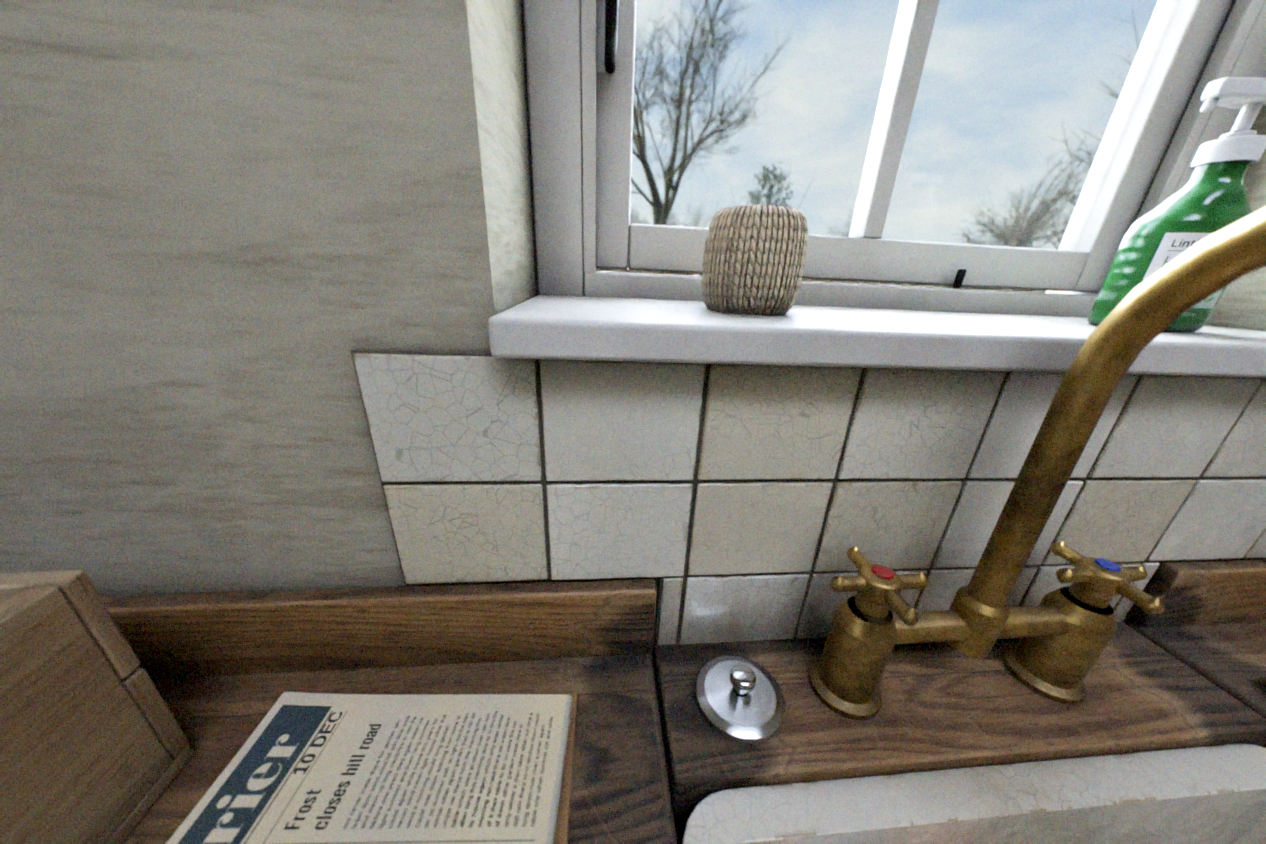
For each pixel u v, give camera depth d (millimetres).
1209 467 341
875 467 308
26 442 250
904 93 384
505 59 272
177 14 184
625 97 361
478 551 303
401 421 259
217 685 306
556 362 254
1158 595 388
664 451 285
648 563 322
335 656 315
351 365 251
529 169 366
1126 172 427
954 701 324
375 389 250
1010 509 276
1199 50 390
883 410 290
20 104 191
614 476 289
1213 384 308
